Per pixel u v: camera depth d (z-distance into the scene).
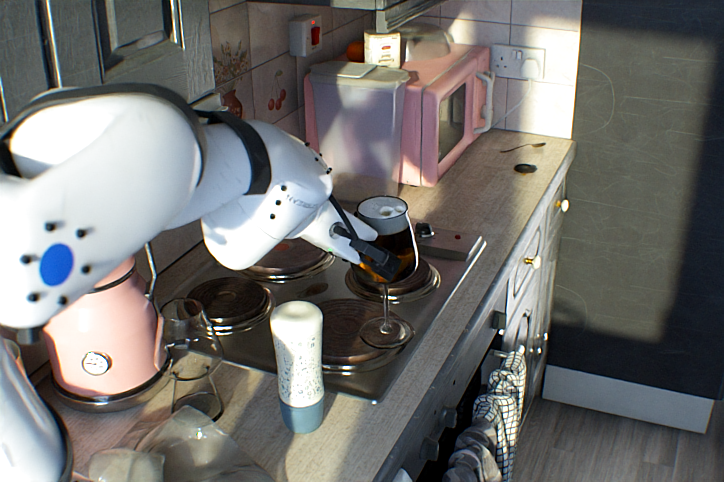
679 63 1.988
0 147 0.545
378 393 1.218
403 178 1.881
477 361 1.554
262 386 1.244
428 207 1.817
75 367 1.143
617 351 2.434
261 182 0.676
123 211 0.476
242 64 1.695
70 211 0.440
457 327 1.386
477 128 2.084
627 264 2.296
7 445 0.507
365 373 1.268
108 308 1.129
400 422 1.166
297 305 1.080
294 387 1.089
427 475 1.357
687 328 2.302
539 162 2.054
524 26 2.114
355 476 1.066
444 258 1.596
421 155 1.845
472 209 1.806
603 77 2.089
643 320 2.352
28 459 0.525
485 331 1.571
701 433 2.435
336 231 0.902
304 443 1.126
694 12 1.916
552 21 2.077
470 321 1.403
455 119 1.994
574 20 2.051
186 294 1.477
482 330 1.543
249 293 1.447
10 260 0.410
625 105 2.097
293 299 1.467
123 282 1.142
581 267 2.361
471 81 2.017
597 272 2.347
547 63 2.133
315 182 0.738
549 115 2.196
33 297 0.422
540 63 2.106
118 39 0.863
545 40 2.107
